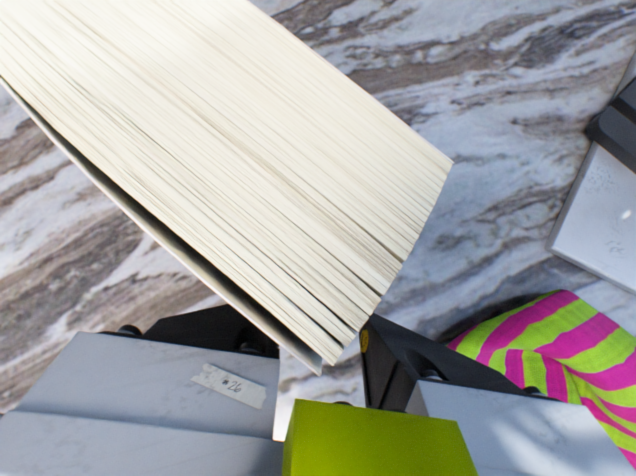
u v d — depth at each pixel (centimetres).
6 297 23.8
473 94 26.3
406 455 6.1
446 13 27.4
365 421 6.4
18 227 24.6
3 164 25.4
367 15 27.4
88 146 6.9
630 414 19.1
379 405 11.5
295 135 7.0
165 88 7.1
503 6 27.5
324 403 6.6
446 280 24.0
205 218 6.7
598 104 26.1
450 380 10.0
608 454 8.5
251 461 6.5
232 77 7.2
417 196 6.8
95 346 8.1
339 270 6.5
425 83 26.4
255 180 6.8
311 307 6.6
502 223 24.6
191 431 6.8
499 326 20.6
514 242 24.4
